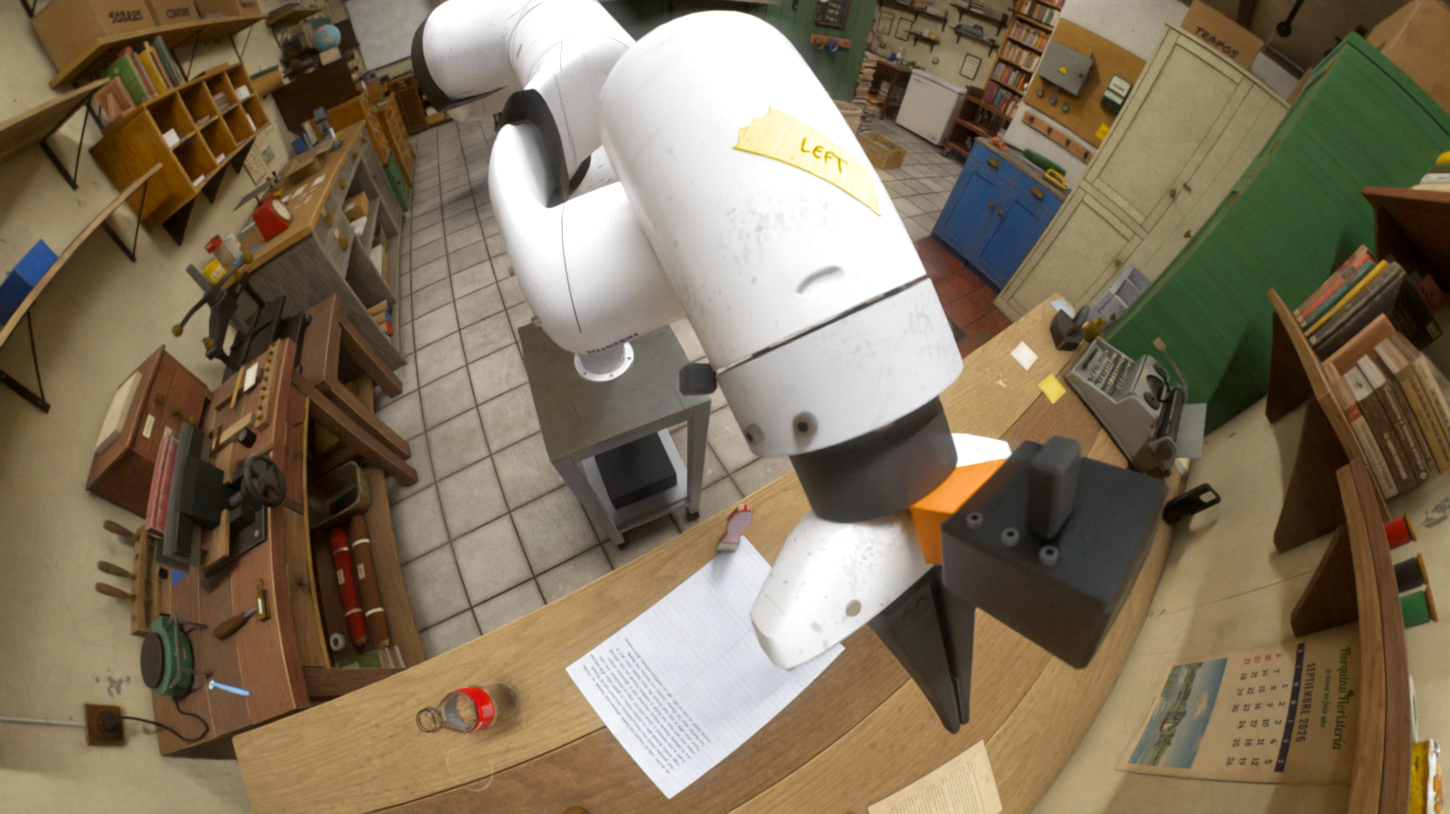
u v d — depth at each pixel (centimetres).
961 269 248.8
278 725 27.0
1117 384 67.6
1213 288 53.2
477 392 164.4
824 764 37.0
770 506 54.7
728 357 10.3
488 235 227.7
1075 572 5.1
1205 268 53.5
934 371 8.8
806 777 36.1
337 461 121.5
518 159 15.0
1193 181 86.1
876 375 8.6
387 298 174.4
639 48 7.9
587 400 73.6
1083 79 126.1
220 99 53.1
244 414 58.3
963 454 12.2
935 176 344.0
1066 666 42.3
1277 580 20.7
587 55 15.9
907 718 40.0
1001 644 44.9
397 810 26.5
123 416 28.4
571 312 14.8
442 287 199.8
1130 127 101.6
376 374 143.4
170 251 53.0
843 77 268.7
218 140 59.9
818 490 11.5
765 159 8.0
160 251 48.0
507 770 33.3
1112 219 135.5
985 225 219.8
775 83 7.7
